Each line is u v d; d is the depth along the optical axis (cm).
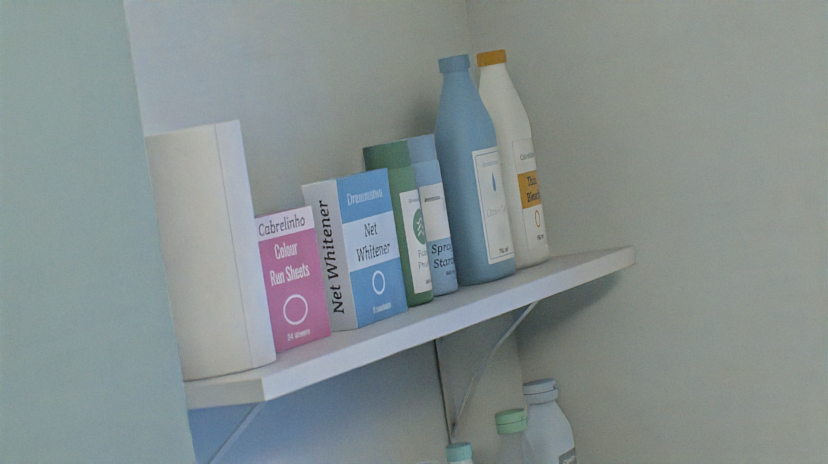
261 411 251.6
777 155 282.2
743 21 282.5
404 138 285.1
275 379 212.6
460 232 268.7
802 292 282.6
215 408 244.2
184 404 186.8
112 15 184.0
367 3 280.9
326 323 238.5
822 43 277.3
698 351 291.0
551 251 300.5
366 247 244.5
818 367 282.6
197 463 240.3
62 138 176.8
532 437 280.8
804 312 282.8
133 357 181.6
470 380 292.9
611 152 294.2
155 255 185.6
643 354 295.2
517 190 279.0
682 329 291.9
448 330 241.5
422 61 291.2
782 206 282.7
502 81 280.6
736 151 285.0
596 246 296.9
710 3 284.5
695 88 287.0
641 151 291.9
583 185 296.9
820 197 279.9
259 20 259.8
